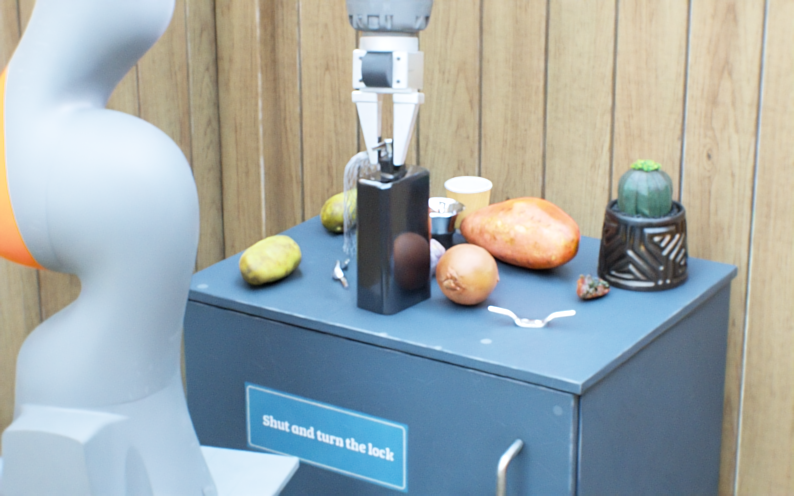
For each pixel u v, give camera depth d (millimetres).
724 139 2426
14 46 2427
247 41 2752
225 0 2752
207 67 2783
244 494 2040
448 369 2143
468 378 2131
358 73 2184
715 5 2378
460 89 2625
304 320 2234
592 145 2535
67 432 1844
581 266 2392
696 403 2377
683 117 2456
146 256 1834
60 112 1851
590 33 2487
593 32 2484
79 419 1871
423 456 2200
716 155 2439
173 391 1943
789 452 2508
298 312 2244
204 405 2371
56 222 1818
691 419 2373
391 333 2180
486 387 2121
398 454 2220
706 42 2400
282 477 2079
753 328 2483
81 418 1874
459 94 2628
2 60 2296
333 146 2776
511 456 2096
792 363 2467
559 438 2086
